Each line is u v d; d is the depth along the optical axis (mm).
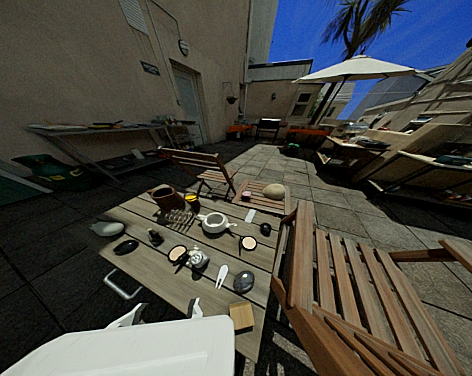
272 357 478
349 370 128
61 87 1159
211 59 2568
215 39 2459
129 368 88
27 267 714
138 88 1680
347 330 281
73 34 1105
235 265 384
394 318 366
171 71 1966
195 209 551
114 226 433
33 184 1234
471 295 680
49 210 1116
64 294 616
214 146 3661
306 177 1972
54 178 1161
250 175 1959
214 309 295
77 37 1129
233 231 497
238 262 392
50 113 1163
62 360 91
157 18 1563
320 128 3448
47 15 976
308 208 527
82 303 591
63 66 1125
